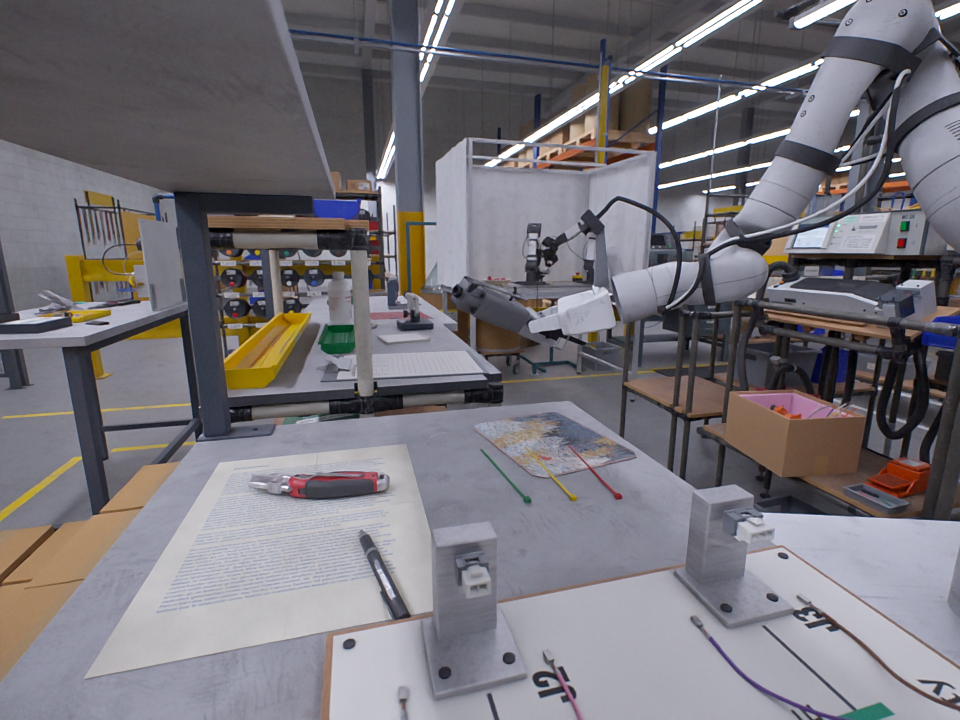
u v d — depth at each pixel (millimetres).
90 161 417
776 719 266
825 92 600
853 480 1569
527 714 268
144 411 3437
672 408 2333
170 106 256
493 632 320
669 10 9723
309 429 745
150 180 530
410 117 4679
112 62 196
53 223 8700
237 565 422
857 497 1444
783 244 2405
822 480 1568
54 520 2051
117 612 368
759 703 275
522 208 4102
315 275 4241
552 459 637
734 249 681
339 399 867
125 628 351
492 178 3975
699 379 2804
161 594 386
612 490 553
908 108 586
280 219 774
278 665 321
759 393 1864
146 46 181
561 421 780
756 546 454
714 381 2874
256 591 390
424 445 686
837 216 600
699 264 680
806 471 1593
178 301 2507
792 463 1580
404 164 4750
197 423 2681
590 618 339
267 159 405
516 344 4480
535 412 828
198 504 523
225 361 884
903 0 545
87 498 2233
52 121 287
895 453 2774
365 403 874
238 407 822
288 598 382
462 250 3202
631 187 3649
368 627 330
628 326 2688
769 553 413
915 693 282
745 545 371
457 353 1139
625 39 11556
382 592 381
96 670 316
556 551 445
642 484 573
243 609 370
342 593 388
